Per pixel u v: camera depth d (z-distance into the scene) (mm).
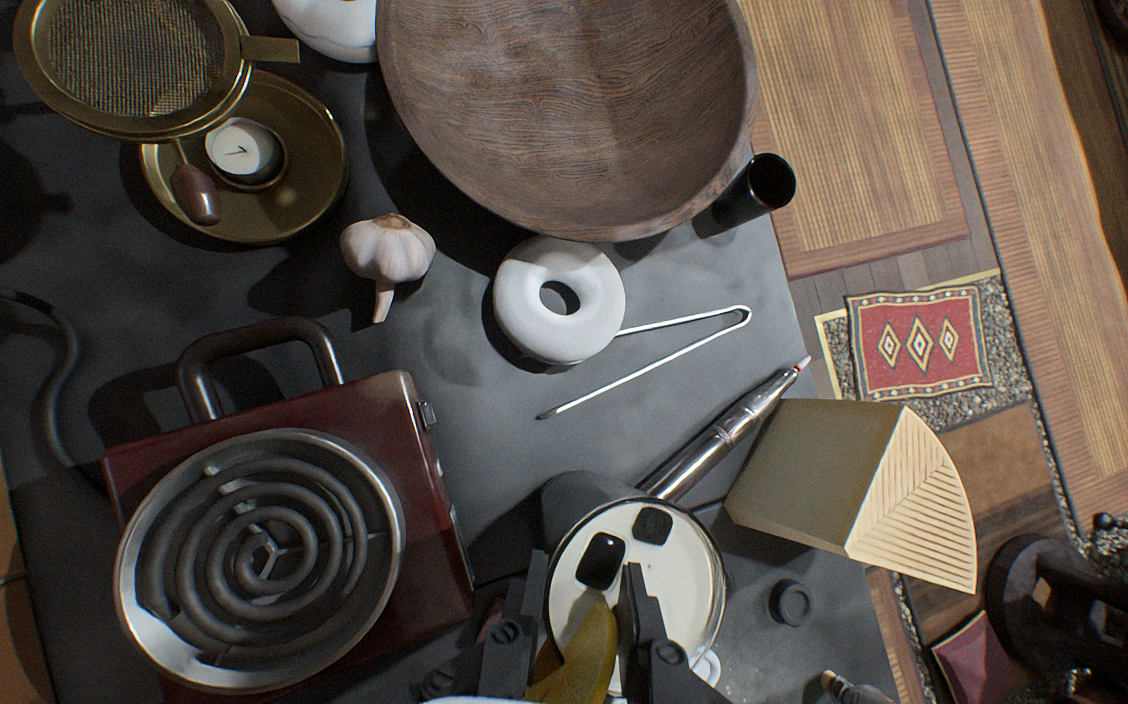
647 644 142
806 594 336
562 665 175
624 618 161
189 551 204
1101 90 1835
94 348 259
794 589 334
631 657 144
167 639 205
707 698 127
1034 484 1580
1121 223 1795
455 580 245
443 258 308
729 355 351
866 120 1548
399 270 257
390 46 242
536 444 312
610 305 290
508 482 305
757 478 321
